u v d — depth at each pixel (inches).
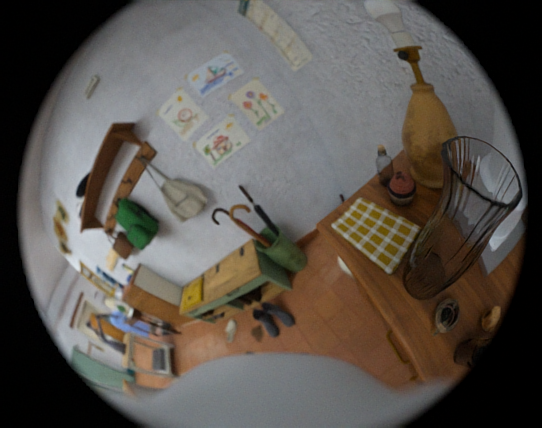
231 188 37.73
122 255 32.30
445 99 3.53
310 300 39.04
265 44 16.77
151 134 24.22
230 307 45.01
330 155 38.62
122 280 42.99
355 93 14.45
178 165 30.60
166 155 28.31
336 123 24.88
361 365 16.61
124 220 26.73
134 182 27.53
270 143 34.22
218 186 36.47
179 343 49.25
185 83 20.65
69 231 20.33
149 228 30.68
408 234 6.75
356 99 15.31
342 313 30.65
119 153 22.51
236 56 20.03
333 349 24.20
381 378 10.46
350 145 26.42
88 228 21.56
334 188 46.32
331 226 11.25
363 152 24.00
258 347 34.57
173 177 31.63
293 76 22.12
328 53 11.07
